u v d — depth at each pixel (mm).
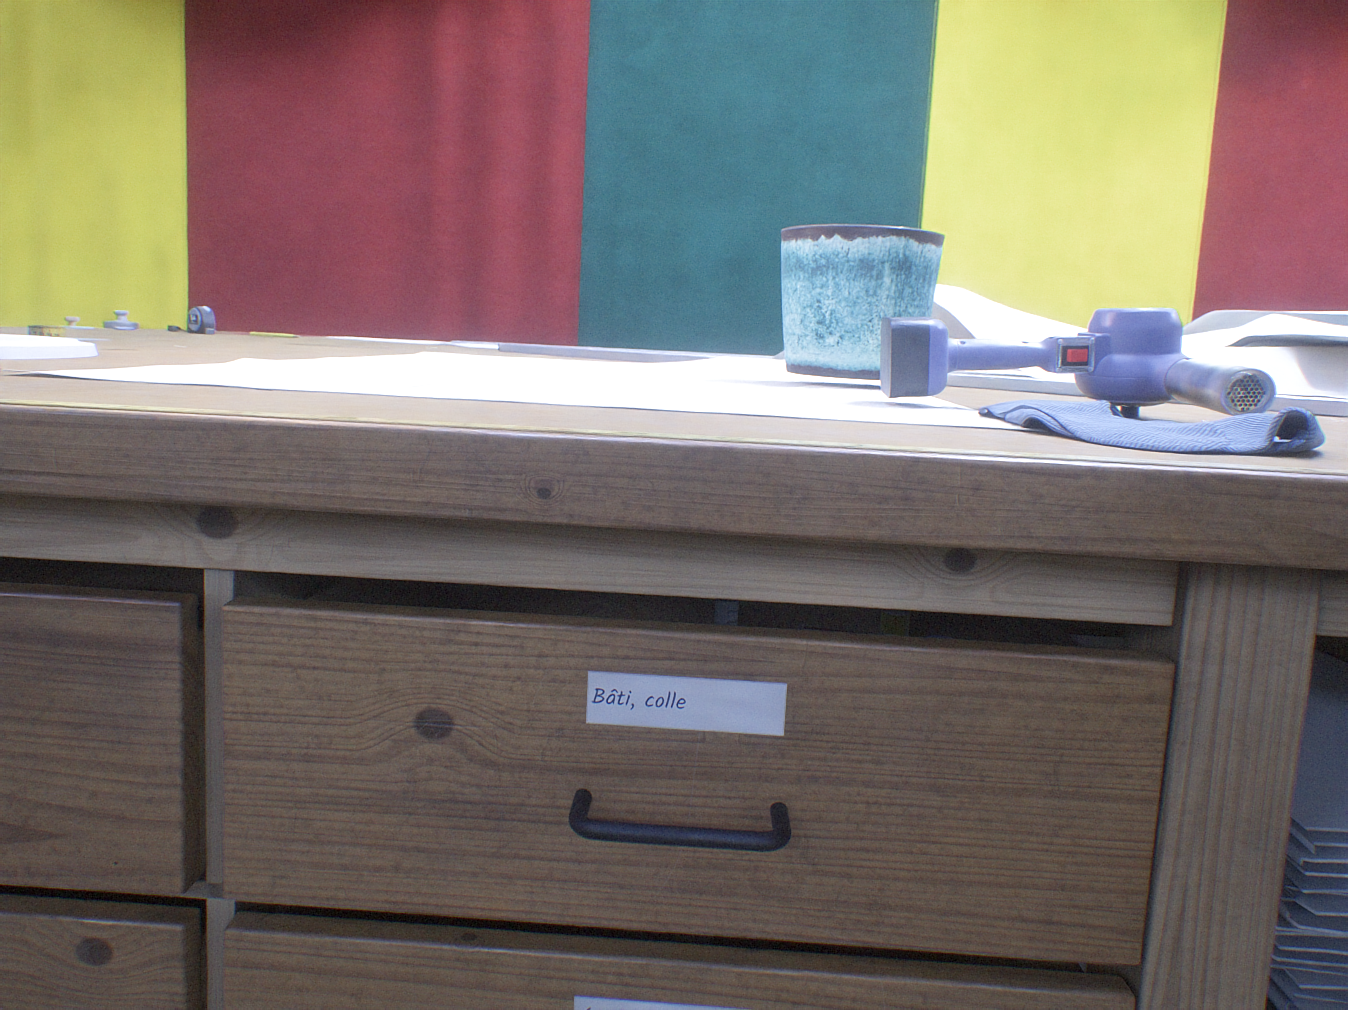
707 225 3659
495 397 652
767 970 533
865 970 535
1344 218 3544
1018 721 508
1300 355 1310
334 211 3713
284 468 459
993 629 766
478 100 3637
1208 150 3541
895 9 3525
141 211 3753
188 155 3719
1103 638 961
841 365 1048
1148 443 516
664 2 3567
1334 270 3567
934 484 445
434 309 3736
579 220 3673
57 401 494
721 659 512
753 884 526
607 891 531
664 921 531
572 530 519
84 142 3739
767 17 3558
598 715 518
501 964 539
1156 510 442
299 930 546
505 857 531
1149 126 3549
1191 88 3514
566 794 525
